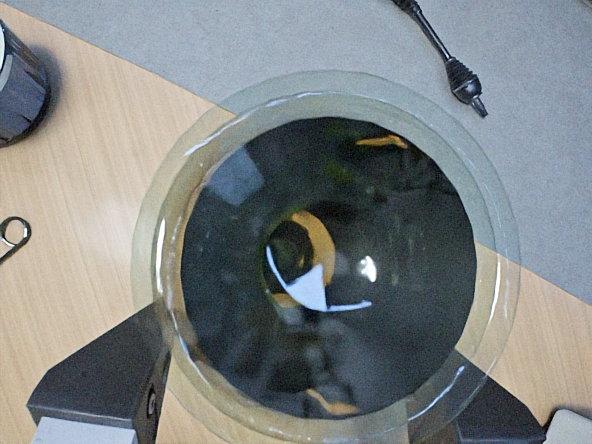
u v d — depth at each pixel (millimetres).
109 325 364
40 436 88
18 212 358
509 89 1390
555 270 1380
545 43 1422
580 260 1396
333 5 1322
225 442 371
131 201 371
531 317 416
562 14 1442
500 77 1388
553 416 415
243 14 1283
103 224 367
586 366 423
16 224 357
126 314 366
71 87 369
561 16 1441
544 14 1430
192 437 368
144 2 1245
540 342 416
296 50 1299
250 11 1286
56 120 366
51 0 1207
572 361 421
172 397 367
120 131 373
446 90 1358
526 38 1412
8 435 346
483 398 114
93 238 365
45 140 364
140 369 107
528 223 1374
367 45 1330
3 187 357
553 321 419
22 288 355
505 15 1406
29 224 358
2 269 353
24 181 360
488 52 1387
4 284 353
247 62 1277
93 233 366
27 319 354
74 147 367
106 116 372
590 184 1417
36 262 358
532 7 1424
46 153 363
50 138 364
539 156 1392
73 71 370
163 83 380
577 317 424
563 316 421
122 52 1230
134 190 372
